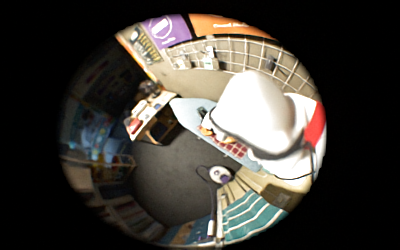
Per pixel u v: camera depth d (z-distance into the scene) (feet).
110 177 3.140
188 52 0.895
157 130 4.757
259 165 1.152
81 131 5.725
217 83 1.502
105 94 8.768
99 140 8.409
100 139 8.583
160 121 5.329
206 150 4.396
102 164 2.248
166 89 3.739
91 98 5.034
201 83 1.848
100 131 8.116
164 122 5.173
